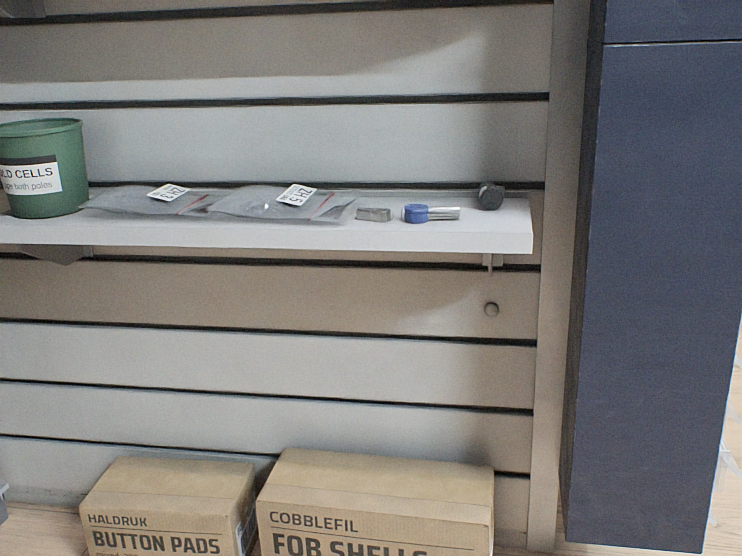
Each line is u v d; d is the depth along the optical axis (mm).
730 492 1084
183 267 920
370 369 927
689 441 738
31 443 1082
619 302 696
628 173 649
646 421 738
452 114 786
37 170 777
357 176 832
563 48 739
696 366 706
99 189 900
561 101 759
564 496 843
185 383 988
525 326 865
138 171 880
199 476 981
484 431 931
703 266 668
